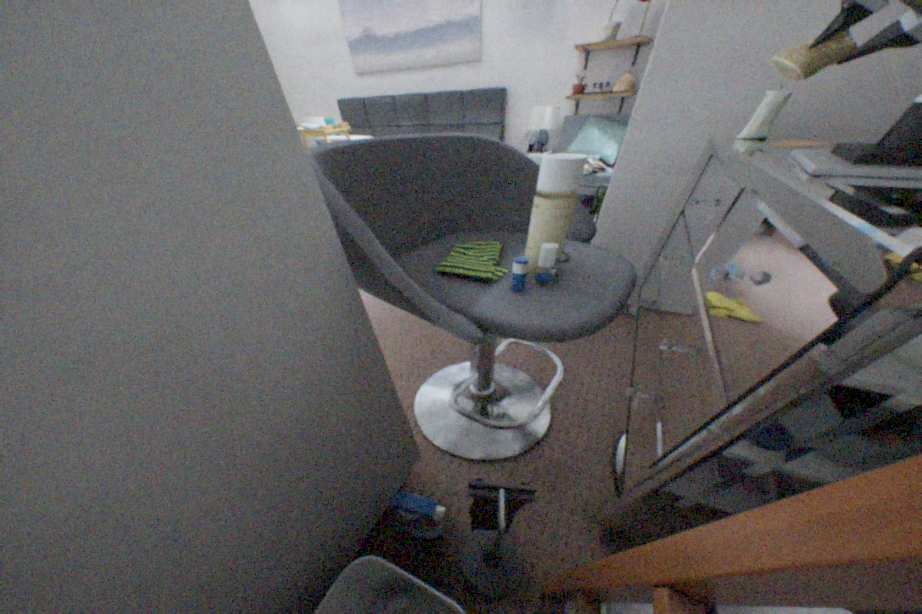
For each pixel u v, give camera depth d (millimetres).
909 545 83
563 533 640
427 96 2644
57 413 164
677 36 773
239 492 289
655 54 810
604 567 293
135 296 177
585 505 684
